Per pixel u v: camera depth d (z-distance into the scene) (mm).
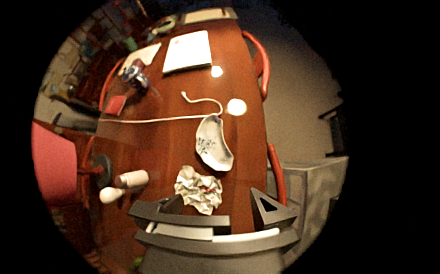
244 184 253
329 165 186
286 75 1020
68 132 712
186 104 353
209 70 362
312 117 828
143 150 360
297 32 1063
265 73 308
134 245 287
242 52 344
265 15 1394
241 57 340
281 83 1024
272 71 1088
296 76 971
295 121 898
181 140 329
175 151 326
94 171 337
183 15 566
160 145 345
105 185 347
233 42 370
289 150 868
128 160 370
